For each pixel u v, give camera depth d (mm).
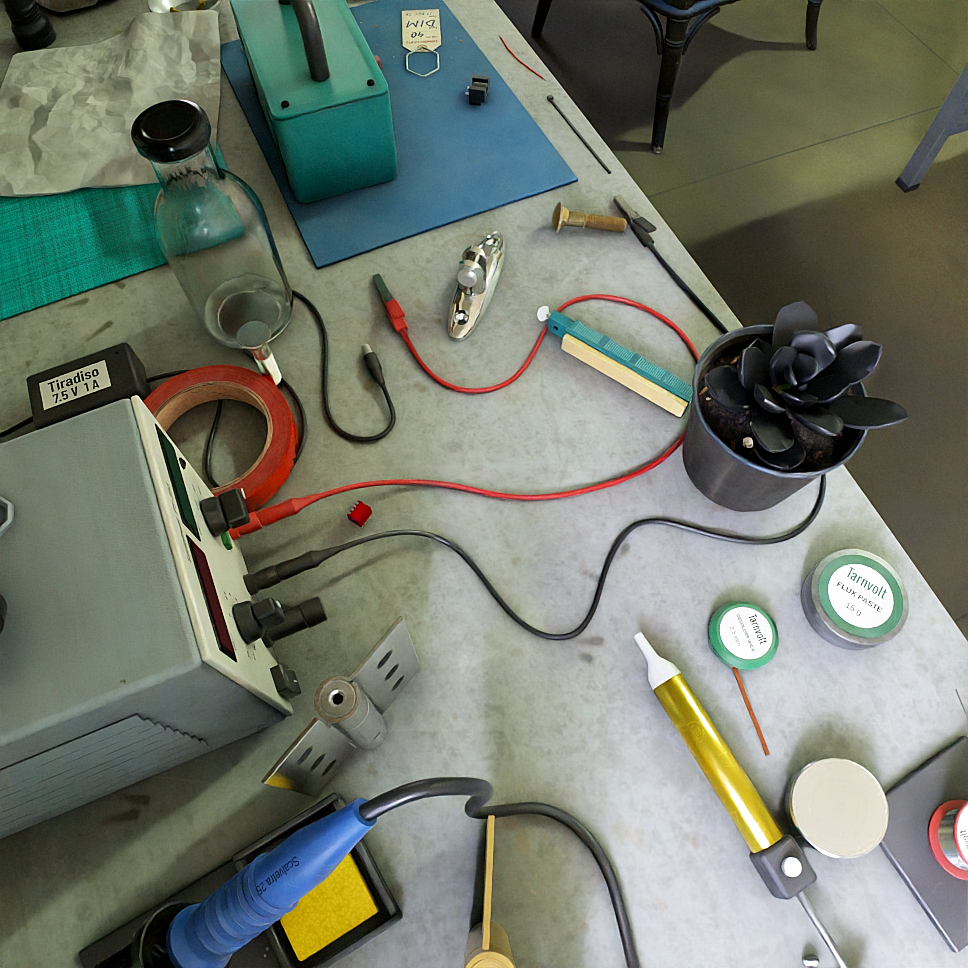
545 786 394
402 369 510
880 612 416
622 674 420
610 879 367
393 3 692
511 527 459
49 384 469
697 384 419
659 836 383
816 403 410
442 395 501
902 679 418
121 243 559
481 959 262
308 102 507
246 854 366
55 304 536
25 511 300
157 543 294
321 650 426
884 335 1463
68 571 288
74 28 686
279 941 350
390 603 438
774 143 1707
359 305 534
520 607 437
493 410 496
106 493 303
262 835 382
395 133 610
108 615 281
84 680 270
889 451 1347
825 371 408
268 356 474
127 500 302
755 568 448
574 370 510
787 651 425
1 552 292
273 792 392
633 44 1867
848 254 1557
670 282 545
